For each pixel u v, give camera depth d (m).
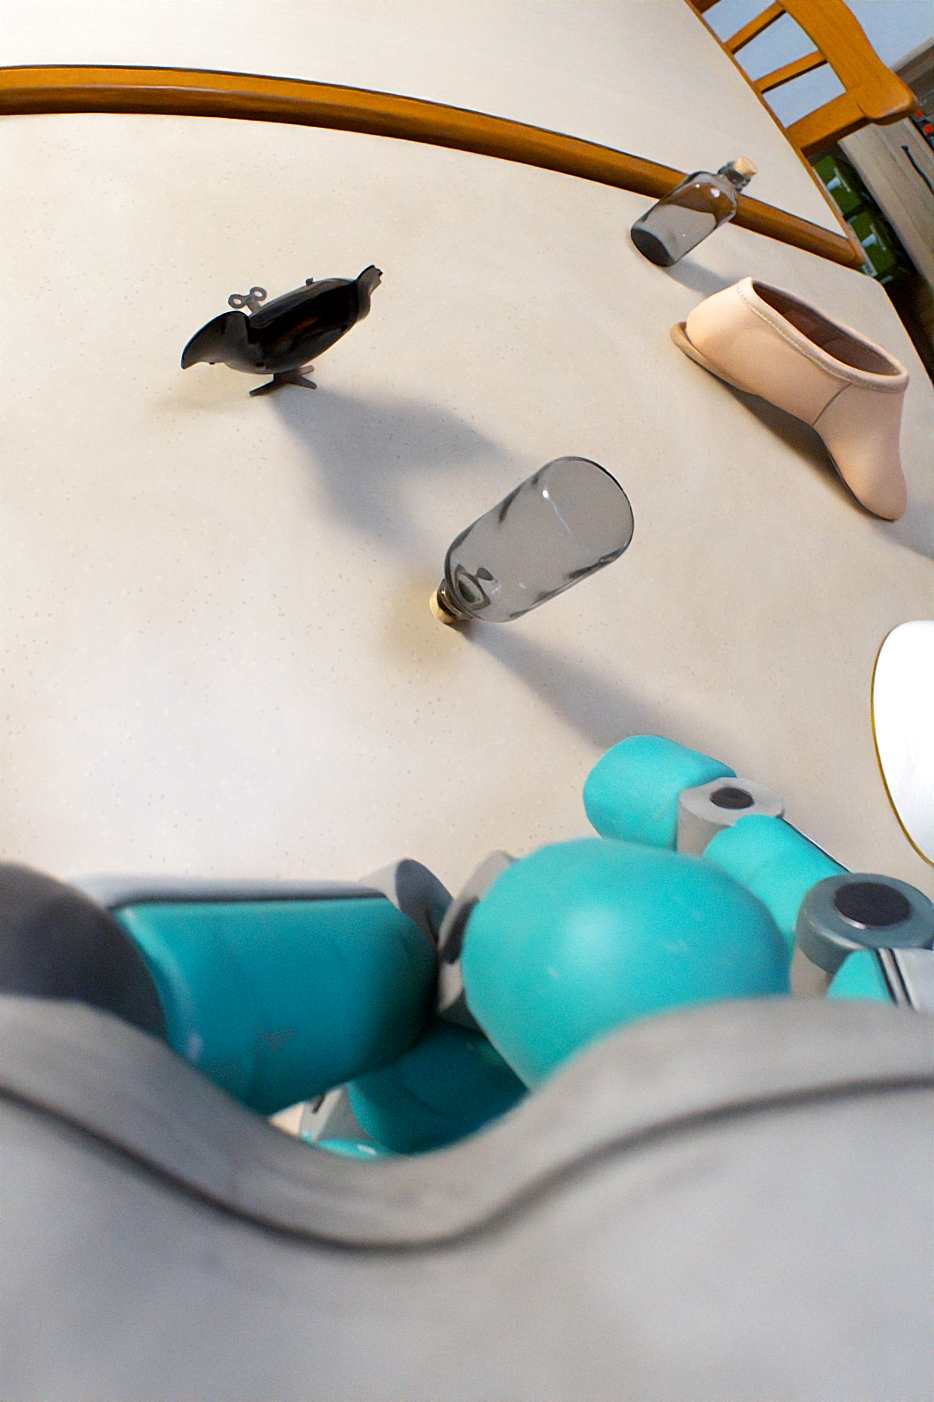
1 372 0.283
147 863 0.272
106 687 0.281
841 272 0.700
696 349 0.501
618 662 0.406
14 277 0.294
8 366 0.285
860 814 0.477
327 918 0.078
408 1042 0.088
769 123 0.724
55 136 0.317
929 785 0.479
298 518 0.338
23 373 0.288
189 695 0.296
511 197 0.470
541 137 0.488
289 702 0.316
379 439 0.369
